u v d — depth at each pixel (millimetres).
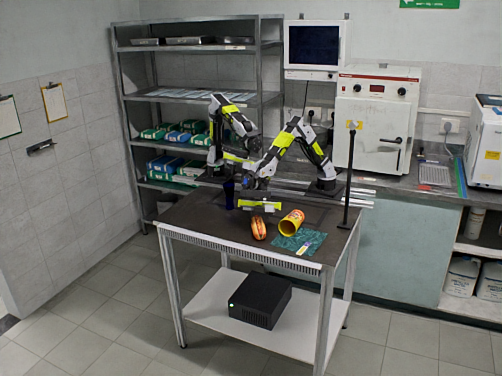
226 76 2811
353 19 2283
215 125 1931
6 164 2087
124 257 2959
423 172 2112
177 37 2634
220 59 2775
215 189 2037
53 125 2353
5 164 2081
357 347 2071
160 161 3045
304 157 2269
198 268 2816
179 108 3107
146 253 3007
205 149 2652
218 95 1884
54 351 2078
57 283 2551
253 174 1566
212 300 2161
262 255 1484
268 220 1720
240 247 1535
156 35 2929
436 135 2339
